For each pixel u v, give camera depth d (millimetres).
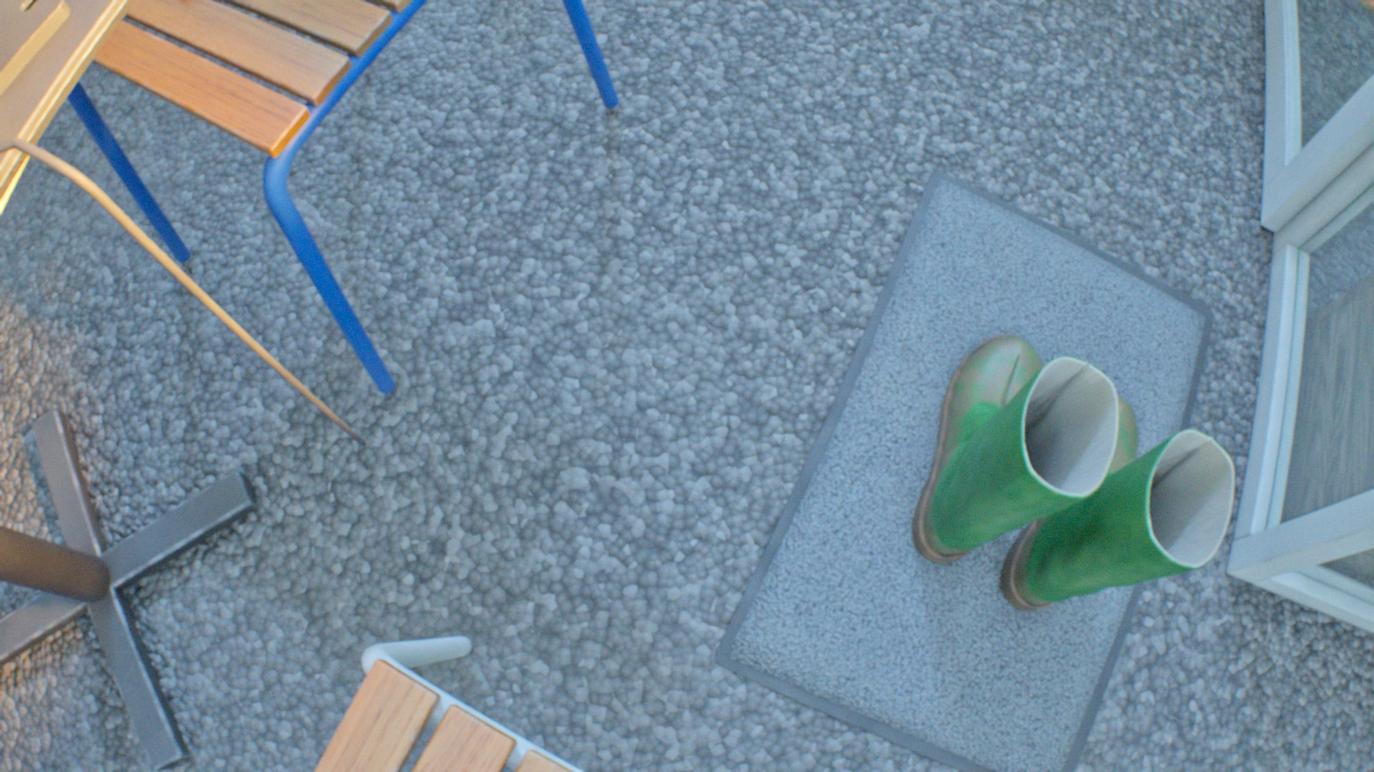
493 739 547
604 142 1205
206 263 1155
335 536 1043
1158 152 1213
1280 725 958
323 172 1196
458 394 1097
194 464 1068
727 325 1123
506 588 1026
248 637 1003
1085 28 1284
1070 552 819
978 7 1290
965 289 1127
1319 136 1020
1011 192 1185
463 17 1278
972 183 1188
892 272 1142
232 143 1216
